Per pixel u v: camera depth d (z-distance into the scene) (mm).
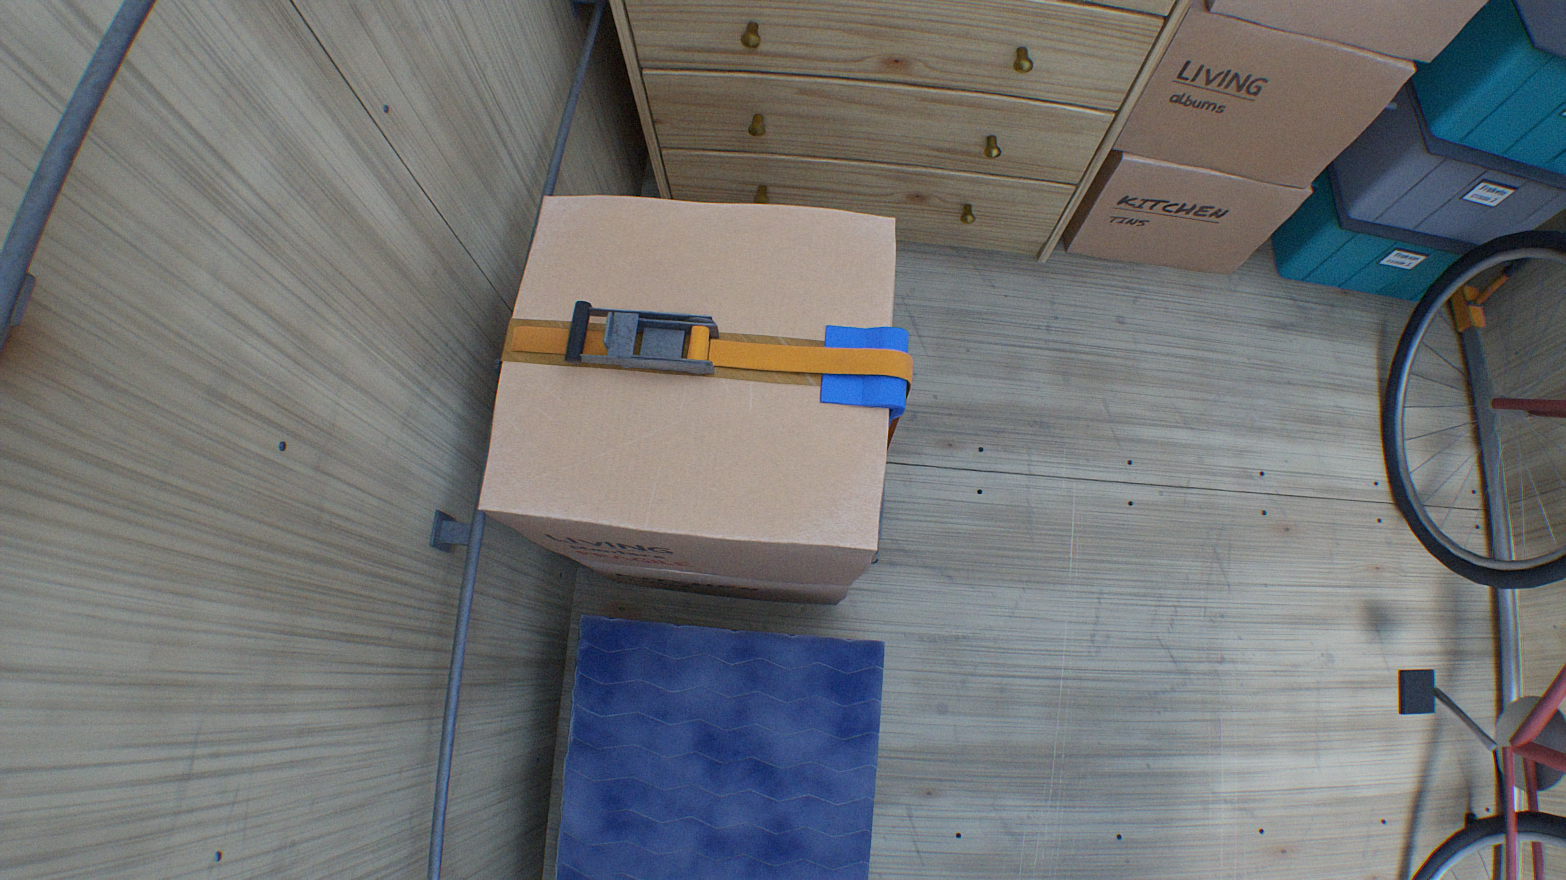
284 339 537
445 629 863
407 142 682
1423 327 1353
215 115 426
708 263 815
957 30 1002
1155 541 1405
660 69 1148
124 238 367
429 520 812
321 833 595
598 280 812
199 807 442
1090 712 1319
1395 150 1139
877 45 1051
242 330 486
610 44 1280
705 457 754
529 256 826
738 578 1071
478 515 826
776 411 767
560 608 1318
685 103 1214
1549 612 1243
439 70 719
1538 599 1280
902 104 1168
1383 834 1218
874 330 781
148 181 378
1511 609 1274
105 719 364
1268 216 1332
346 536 646
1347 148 1285
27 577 312
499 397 778
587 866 989
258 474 517
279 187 506
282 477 547
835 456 754
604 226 831
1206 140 1172
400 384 728
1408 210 1236
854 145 1282
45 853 307
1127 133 1205
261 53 458
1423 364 1501
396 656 745
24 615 309
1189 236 1440
